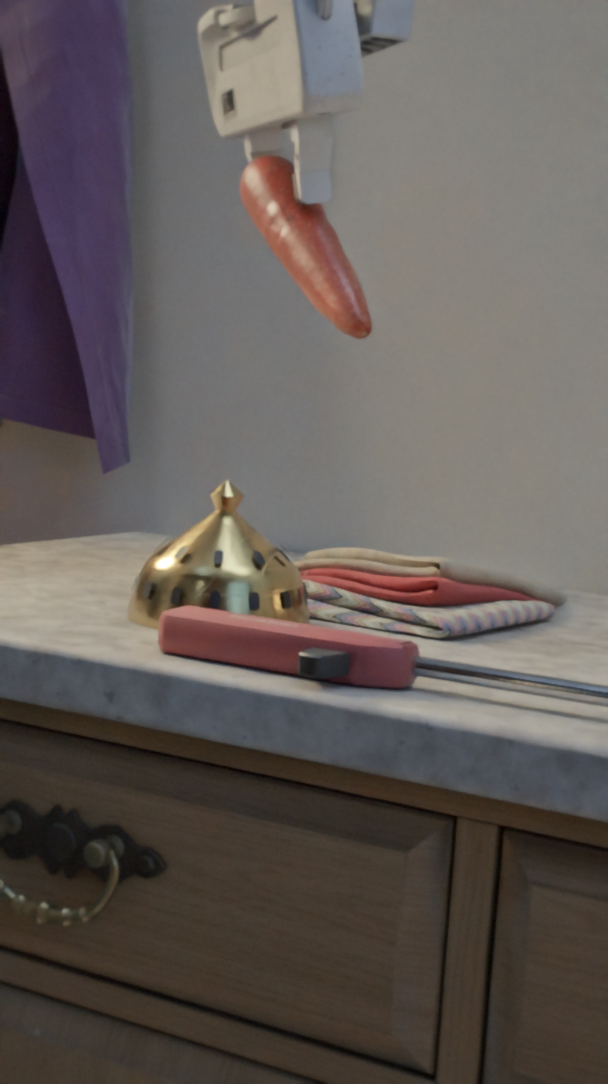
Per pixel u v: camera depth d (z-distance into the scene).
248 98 0.946
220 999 0.719
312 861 0.686
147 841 0.728
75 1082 0.757
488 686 0.670
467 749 0.632
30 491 1.273
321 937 0.686
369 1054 0.687
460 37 1.071
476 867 0.656
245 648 0.705
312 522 1.150
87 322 1.145
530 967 0.640
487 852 0.654
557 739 0.616
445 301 1.089
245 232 1.162
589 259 1.038
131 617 0.809
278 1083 0.709
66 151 1.135
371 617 0.838
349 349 1.127
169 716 0.700
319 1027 0.695
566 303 1.047
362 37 0.921
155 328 1.205
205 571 0.786
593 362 1.041
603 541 1.046
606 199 1.030
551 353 1.055
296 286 1.144
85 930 0.748
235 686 0.683
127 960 0.739
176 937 0.723
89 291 1.144
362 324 0.873
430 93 1.085
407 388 1.107
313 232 0.909
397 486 1.115
